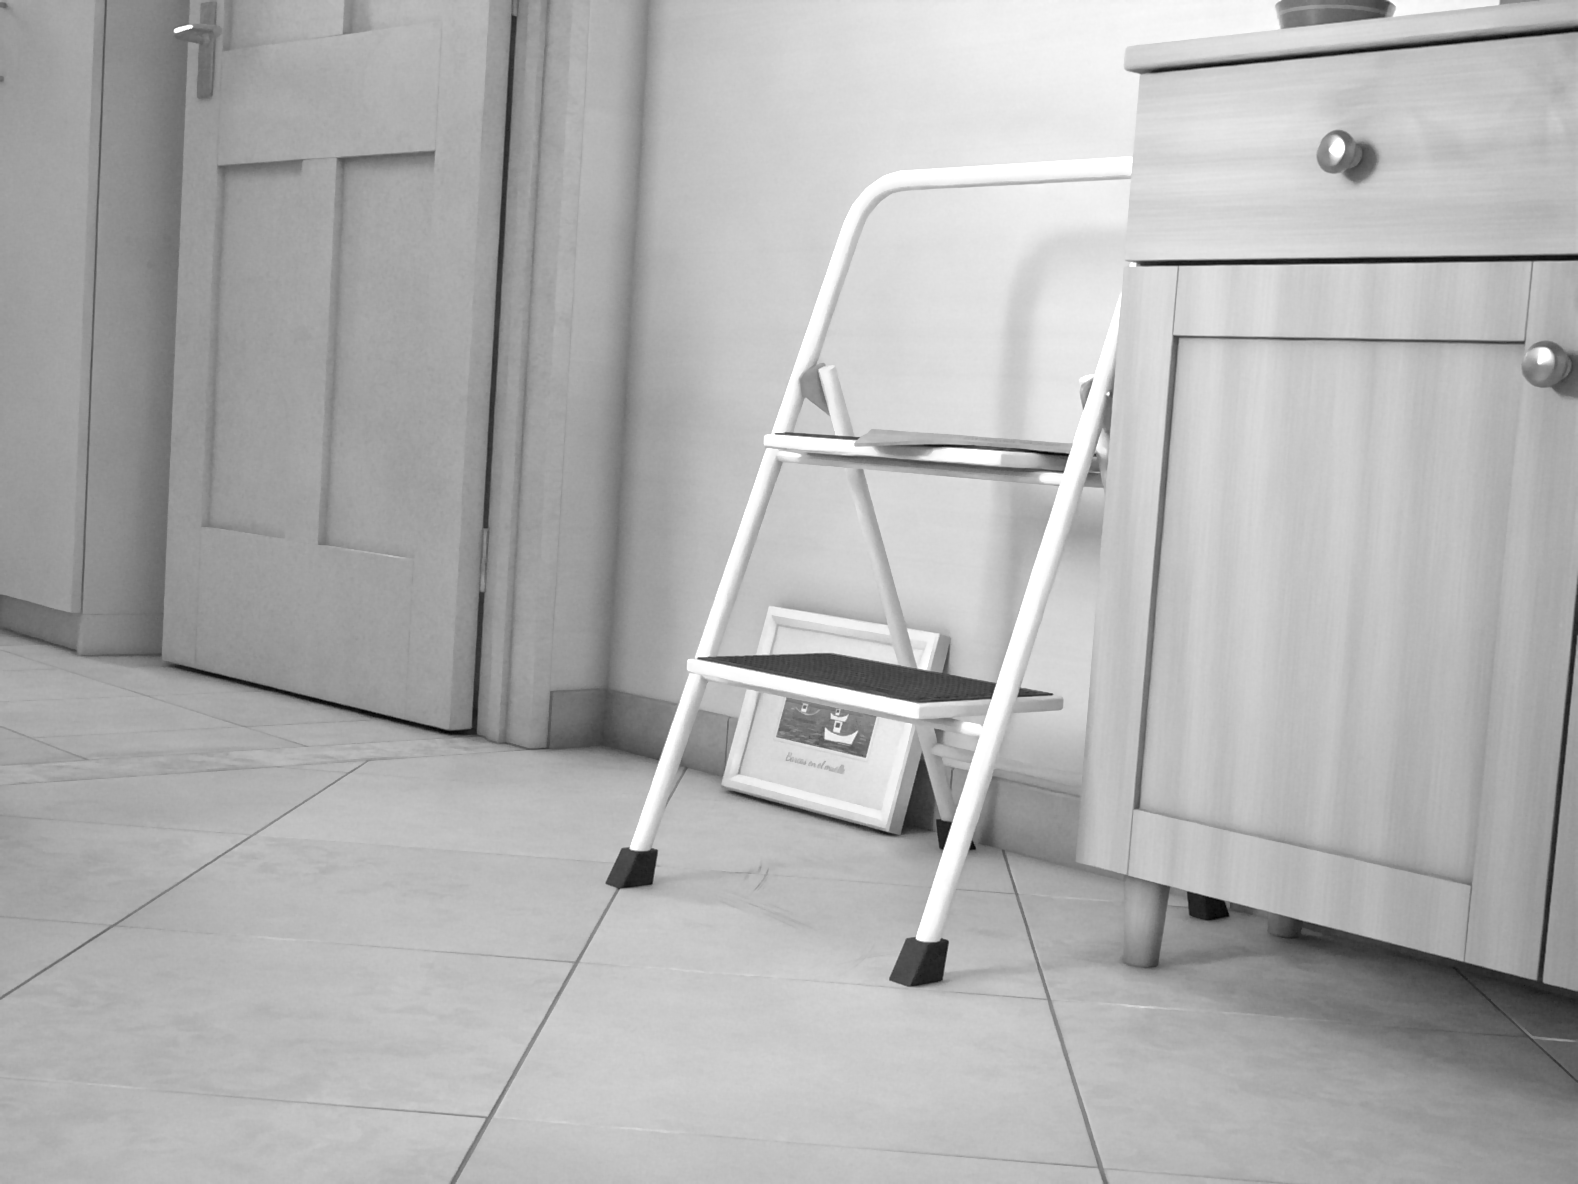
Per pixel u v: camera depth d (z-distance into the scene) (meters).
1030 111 2.350
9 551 3.671
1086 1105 1.477
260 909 1.874
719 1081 1.475
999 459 1.846
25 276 3.611
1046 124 2.333
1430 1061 1.646
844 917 1.997
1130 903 1.882
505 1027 1.568
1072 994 1.773
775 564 2.672
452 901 1.954
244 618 3.278
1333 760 1.687
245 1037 1.500
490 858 2.151
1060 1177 1.327
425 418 2.946
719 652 2.755
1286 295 1.708
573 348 2.831
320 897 1.934
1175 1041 1.653
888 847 2.349
